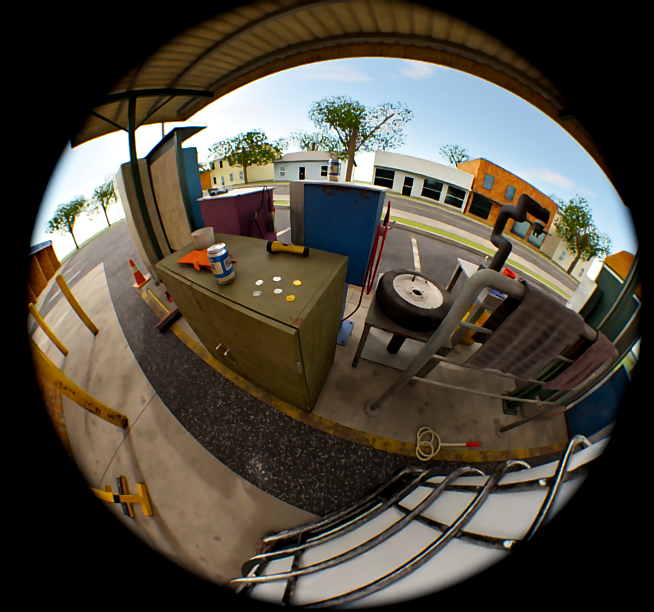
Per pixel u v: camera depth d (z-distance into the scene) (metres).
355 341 1.388
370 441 0.805
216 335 0.659
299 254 0.633
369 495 0.497
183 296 0.573
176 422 0.680
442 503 0.221
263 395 0.977
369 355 1.128
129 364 0.836
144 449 0.428
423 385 1.093
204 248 0.680
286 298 0.447
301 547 0.199
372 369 1.198
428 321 0.758
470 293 0.314
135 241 1.415
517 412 0.761
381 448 0.769
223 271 0.441
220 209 0.884
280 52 0.535
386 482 0.557
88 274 1.837
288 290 0.476
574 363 0.209
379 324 0.863
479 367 0.411
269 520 0.389
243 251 0.656
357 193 0.637
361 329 1.492
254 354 0.570
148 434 0.523
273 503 0.478
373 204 0.644
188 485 0.402
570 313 0.186
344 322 1.527
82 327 0.799
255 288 0.472
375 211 0.659
